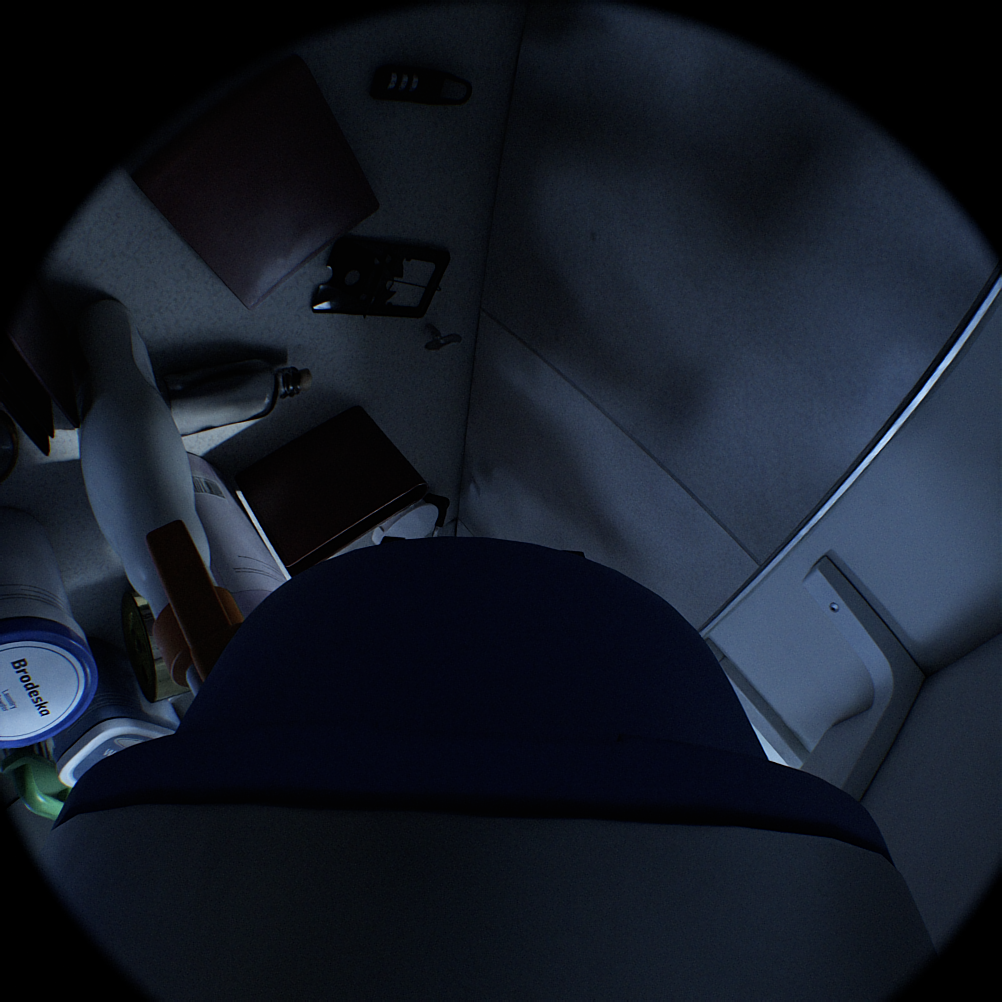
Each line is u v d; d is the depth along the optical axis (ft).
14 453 0.649
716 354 0.897
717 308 0.839
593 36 0.624
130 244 0.611
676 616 0.222
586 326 1.113
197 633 0.420
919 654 0.857
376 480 1.240
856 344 0.670
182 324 0.816
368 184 0.797
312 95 0.574
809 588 0.968
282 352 1.051
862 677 1.010
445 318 1.320
